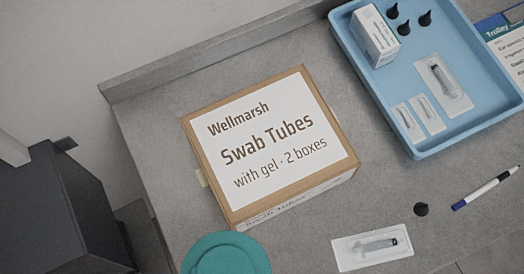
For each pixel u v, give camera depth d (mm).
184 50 837
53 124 869
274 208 733
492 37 903
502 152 831
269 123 759
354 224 792
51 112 833
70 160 987
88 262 887
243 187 725
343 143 747
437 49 896
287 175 730
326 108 767
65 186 873
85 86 810
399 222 793
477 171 820
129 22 717
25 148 884
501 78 849
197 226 794
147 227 1396
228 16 813
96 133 966
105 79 817
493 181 804
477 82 872
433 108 855
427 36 905
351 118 855
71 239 840
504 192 807
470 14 924
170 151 839
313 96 774
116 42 744
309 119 761
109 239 1015
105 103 883
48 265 825
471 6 930
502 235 784
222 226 794
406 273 766
